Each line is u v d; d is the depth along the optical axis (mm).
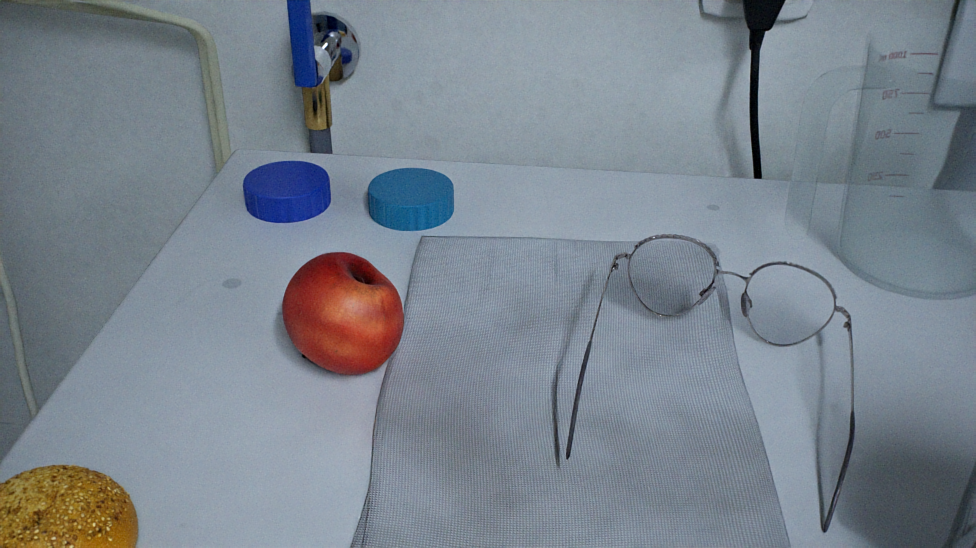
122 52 831
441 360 568
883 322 613
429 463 497
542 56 797
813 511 479
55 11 818
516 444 511
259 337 590
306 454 507
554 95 813
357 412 535
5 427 1078
